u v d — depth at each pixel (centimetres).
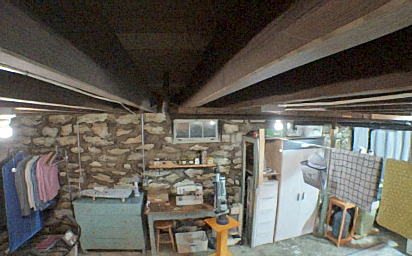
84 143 279.8
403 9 11.7
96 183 285.1
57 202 272.1
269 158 316.4
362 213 269.8
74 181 276.9
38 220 245.7
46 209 268.9
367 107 130.3
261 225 279.9
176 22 61.8
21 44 21.3
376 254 228.6
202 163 299.4
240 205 295.7
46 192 223.2
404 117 205.4
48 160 218.4
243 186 322.5
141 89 142.5
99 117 281.5
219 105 235.3
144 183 291.5
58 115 265.7
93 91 56.2
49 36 26.7
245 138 310.3
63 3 29.5
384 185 93.4
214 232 317.3
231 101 189.2
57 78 34.4
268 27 30.7
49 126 263.4
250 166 326.2
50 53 27.4
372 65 48.2
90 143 281.6
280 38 27.4
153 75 145.4
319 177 149.3
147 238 297.1
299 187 290.2
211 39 76.1
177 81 173.5
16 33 20.5
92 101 146.9
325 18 17.9
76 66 37.8
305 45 22.0
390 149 332.9
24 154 226.8
